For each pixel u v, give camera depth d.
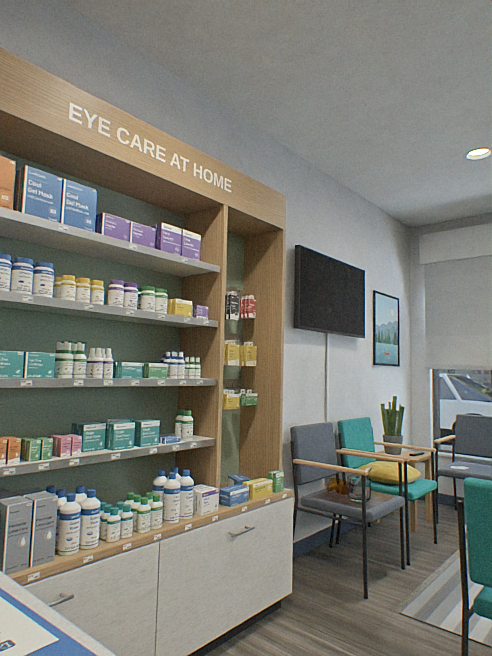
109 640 1.548
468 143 3.032
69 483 1.843
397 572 2.826
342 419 3.565
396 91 2.494
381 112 2.698
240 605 2.044
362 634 2.144
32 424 1.742
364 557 2.506
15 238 1.711
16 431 1.696
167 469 2.222
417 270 4.708
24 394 1.724
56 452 1.593
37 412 1.758
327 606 2.393
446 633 2.169
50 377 1.552
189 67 2.338
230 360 2.386
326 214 3.516
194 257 2.083
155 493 1.877
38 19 1.848
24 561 1.382
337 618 2.278
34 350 1.760
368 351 3.957
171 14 1.992
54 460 1.526
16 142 1.637
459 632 2.169
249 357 2.503
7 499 1.416
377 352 4.061
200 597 1.866
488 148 3.086
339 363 3.568
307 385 3.214
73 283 1.630
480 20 1.983
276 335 2.519
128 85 2.168
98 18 2.025
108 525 1.616
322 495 2.861
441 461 4.393
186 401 2.245
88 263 1.949
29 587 1.357
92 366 1.719
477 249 4.271
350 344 3.716
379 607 2.396
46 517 1.437
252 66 2.319
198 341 2.228
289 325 3.080
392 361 4.297
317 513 2.720
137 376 1.819
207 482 2.106
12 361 1.460
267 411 2.513
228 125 2.699
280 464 2.440
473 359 4.253
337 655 1.979
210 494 1.979
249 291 2.675
